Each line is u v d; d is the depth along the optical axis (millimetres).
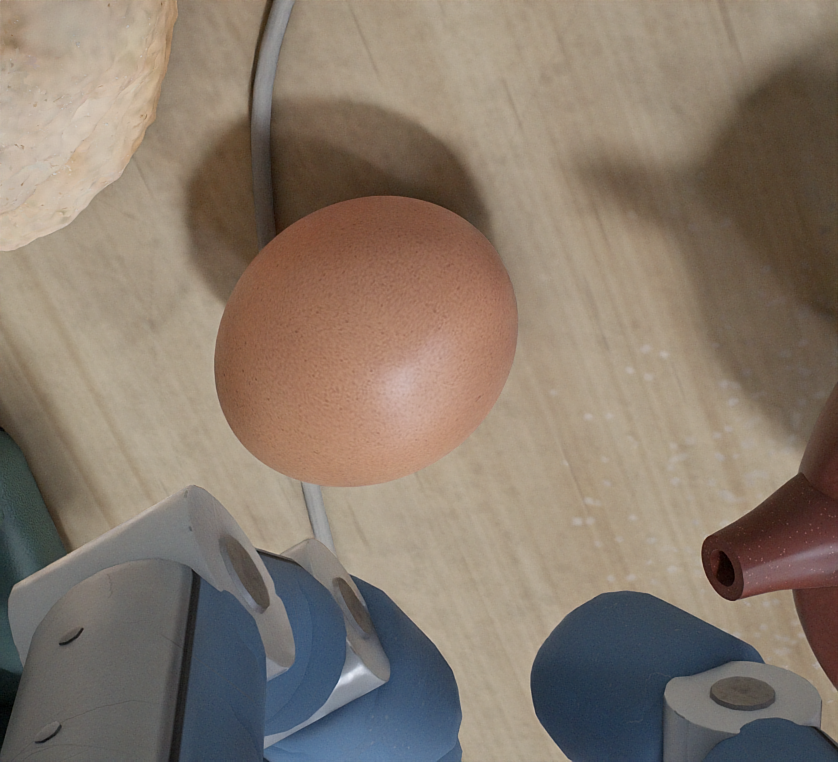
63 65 321
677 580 403
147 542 181
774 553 305
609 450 389
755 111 341
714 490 388
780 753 216
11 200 338
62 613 174
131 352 405
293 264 343
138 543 181
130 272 393
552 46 343
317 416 342
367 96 358
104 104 333
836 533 307
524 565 411
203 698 160
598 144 352
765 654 409
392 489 408
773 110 340
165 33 342
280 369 342
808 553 306
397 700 223
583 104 348
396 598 425
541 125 352
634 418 383
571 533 403
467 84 351
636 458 389
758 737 219
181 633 167
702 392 376
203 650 167
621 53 341
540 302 374
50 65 320
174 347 401
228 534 189
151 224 385
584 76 345
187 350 401
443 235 342
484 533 409
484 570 415
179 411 411
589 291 370
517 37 344
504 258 370
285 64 358
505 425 392
